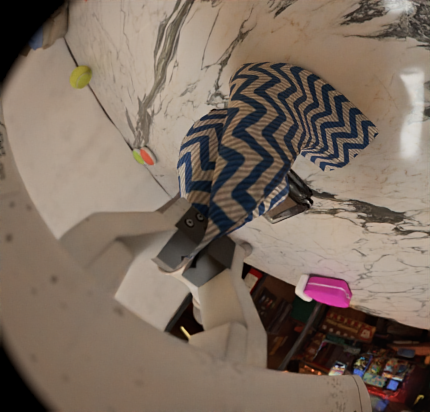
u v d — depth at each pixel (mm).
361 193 141
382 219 145
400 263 171
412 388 2103
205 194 71
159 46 104
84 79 170
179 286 704
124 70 152
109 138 363
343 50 59
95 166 356
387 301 278
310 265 355
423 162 78
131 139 373
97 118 323
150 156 348
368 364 4586
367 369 4372
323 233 231
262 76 71
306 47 70
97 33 81
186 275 54
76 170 302
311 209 206
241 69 79
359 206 154
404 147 83
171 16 69
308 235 260
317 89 87
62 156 261
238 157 60
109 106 282
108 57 132
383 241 166
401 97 60
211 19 70
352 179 136
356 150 110
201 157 74
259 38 76
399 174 100
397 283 207
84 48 112
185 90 151
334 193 163
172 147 279
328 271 327
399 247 154
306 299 397
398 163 95
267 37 74
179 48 103
